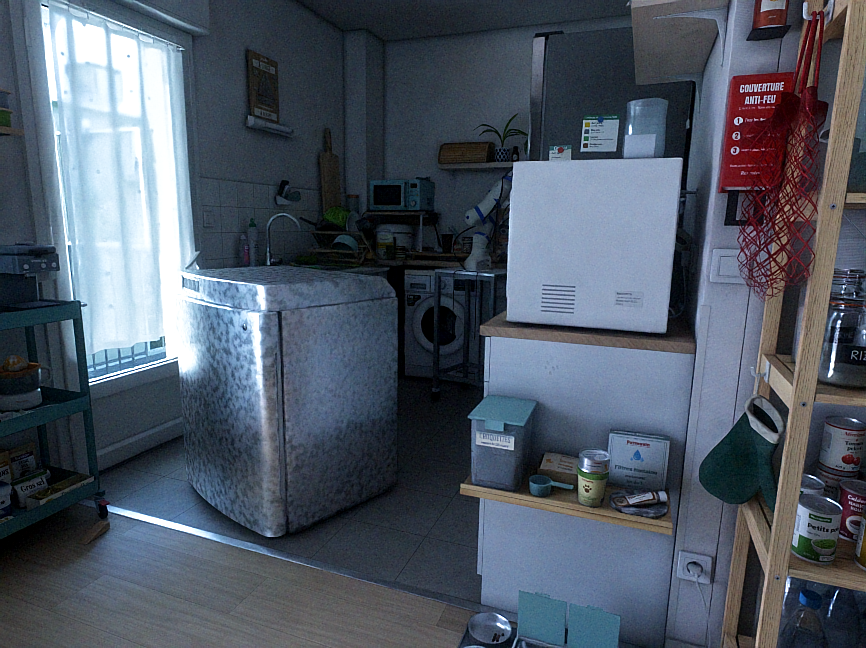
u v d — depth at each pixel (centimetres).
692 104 233.1
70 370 240.6
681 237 183.6
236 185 332.2
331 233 386.6
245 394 196.6
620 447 145.2
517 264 154.6
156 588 179.2
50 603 171.4
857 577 102.6
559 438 155.8
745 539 137.2
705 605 143.0
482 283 397.4
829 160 91.7
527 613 148.9
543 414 156.3
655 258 141.6
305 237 404.6
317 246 420.5
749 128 110.3
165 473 260.2
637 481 145.2
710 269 133.0
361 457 227.8
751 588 142.1
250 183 343.9
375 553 200.1
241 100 331.4
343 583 183.2
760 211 106.8
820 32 97.7
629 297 145.4
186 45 287.5
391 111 462.5
